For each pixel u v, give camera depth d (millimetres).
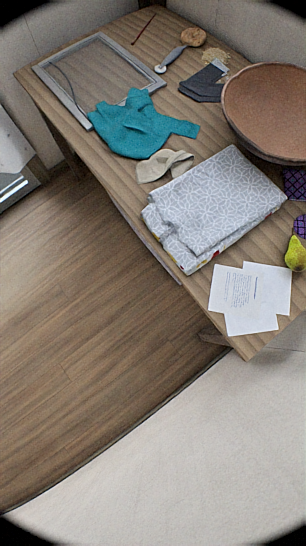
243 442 437
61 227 1373
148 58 783
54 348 1222
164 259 616
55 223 1379
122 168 678
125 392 1168
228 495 333
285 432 378
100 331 1237
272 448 365
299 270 561
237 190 633
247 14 654
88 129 704
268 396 528
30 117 1063
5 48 751
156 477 533
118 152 678
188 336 1222
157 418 982
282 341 766
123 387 1174
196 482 418
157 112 718
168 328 1233
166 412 974
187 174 634
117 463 794
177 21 837
